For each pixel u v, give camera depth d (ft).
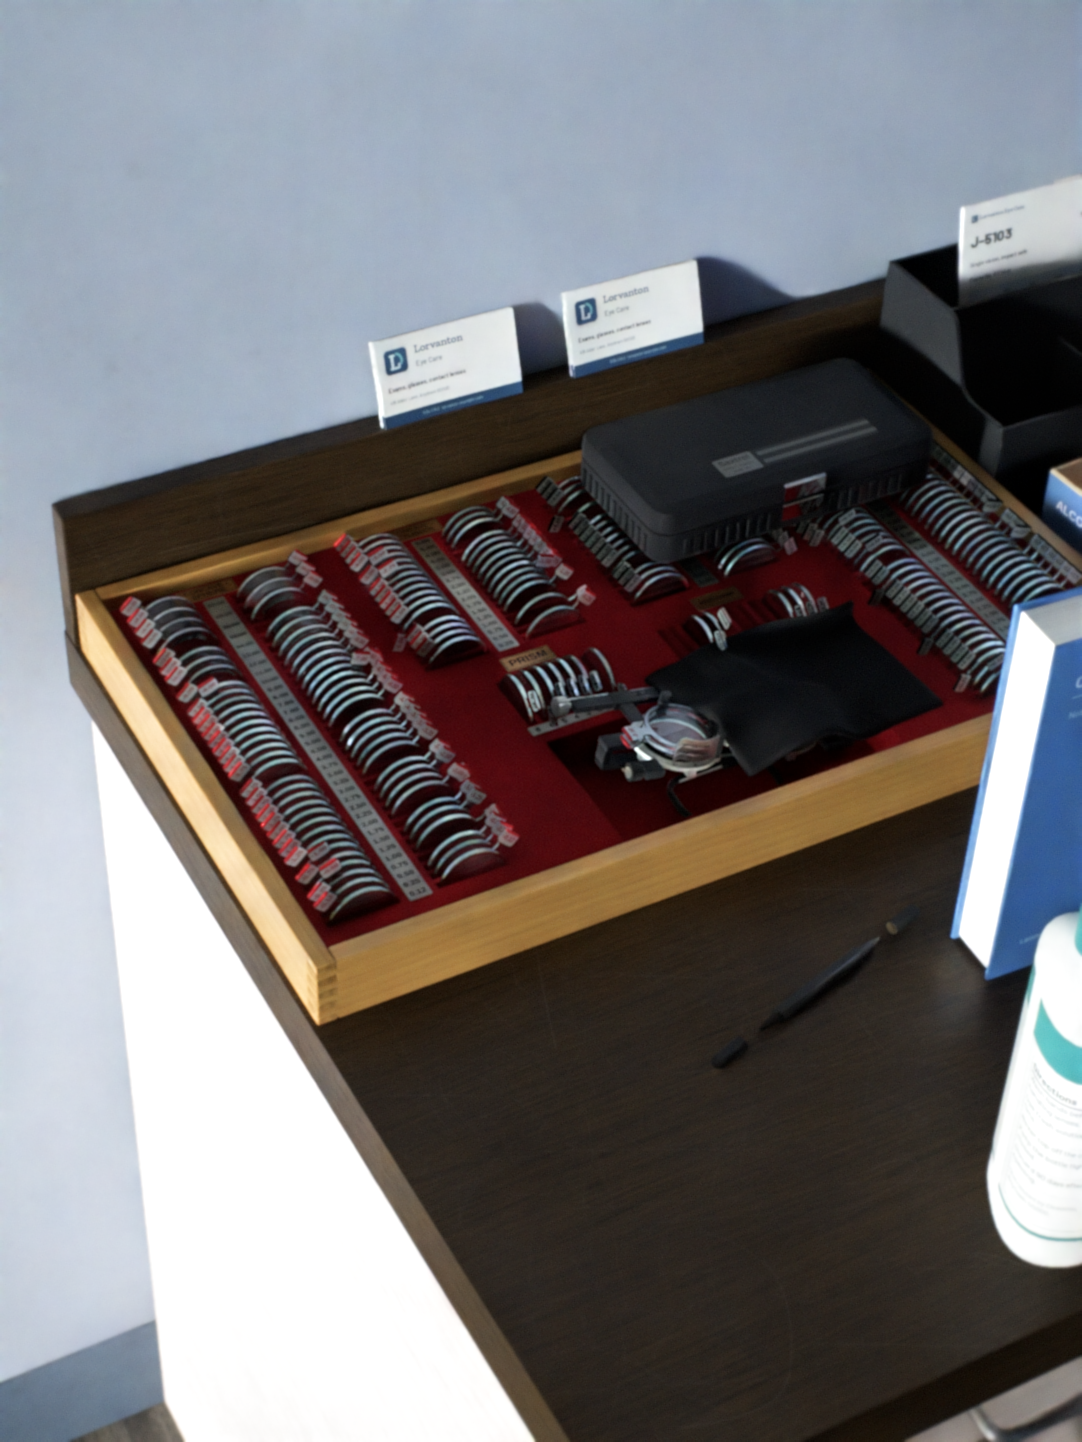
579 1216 3.861
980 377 5.263
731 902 4.374
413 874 4.258
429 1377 4.244
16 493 4.638
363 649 4.698
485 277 4.860
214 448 4.793
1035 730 3.924
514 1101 4.027
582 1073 4.075
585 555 4.933
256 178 4.485
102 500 4.686
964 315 5.131
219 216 4.495
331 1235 4.544
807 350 5.294
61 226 4.355
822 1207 3.888
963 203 5.352
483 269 4.846
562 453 5.135
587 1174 3.922
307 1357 4.980
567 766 4.585
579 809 4.392
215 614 4.758
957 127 5.215
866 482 4.955
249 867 4.220
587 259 4.954
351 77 4.455
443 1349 4.122
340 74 4.441
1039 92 5.267
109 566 4.754
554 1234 3.835
